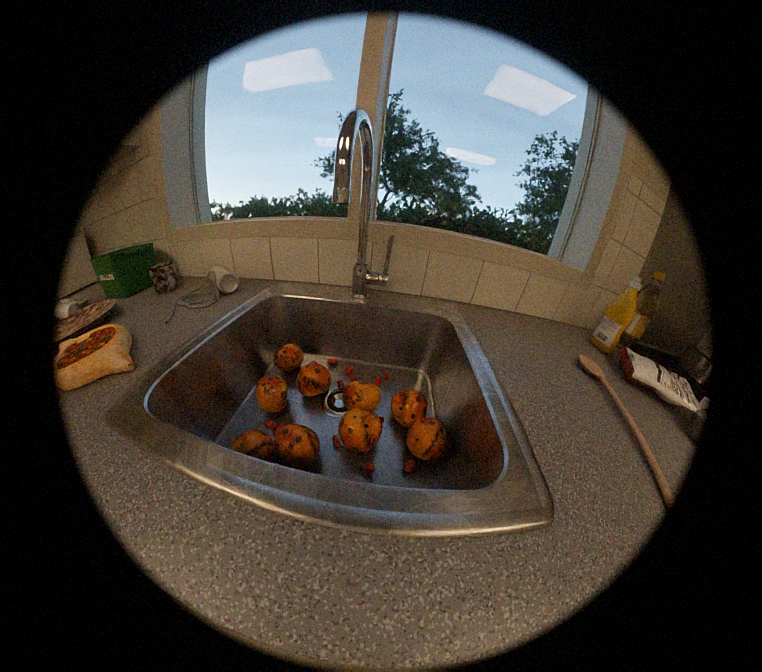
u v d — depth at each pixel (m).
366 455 0.330
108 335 0.209
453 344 0.402
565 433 0.201
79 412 0.114
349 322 0.486
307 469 0.295
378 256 0.501
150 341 0.257
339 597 0.081
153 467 0.115
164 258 0.526
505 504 0.136
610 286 0.448
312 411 0.394
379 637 0.061
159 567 0.058
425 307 0.479
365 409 0.345
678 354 0.520
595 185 0.359
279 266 0.535
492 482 0.164
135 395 0.165
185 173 0.438
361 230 0.401
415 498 0.142
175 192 0.432
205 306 0.381
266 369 0.470
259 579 0.080
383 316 0.471
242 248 0.507
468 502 0.139
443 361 0.443
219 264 0.538
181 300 0.392
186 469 0.124
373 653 0.052
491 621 0.065
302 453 0.262
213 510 0.108
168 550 0.071
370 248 0.491
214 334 0.301
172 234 0.479
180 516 0.095
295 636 0.055
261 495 0.126
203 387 0.278
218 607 0.056
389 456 0.333
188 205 0.502
